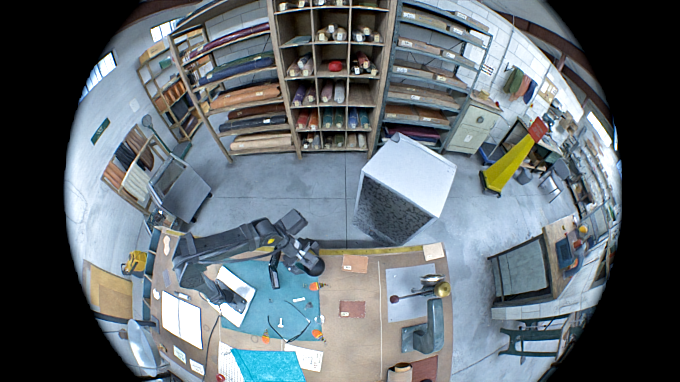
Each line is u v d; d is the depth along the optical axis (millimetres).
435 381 322
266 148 1967
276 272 604
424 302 549
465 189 1880
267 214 1671
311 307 535
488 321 987
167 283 489
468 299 1174
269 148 1966
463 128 1715
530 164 1993
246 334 452
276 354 420
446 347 419
